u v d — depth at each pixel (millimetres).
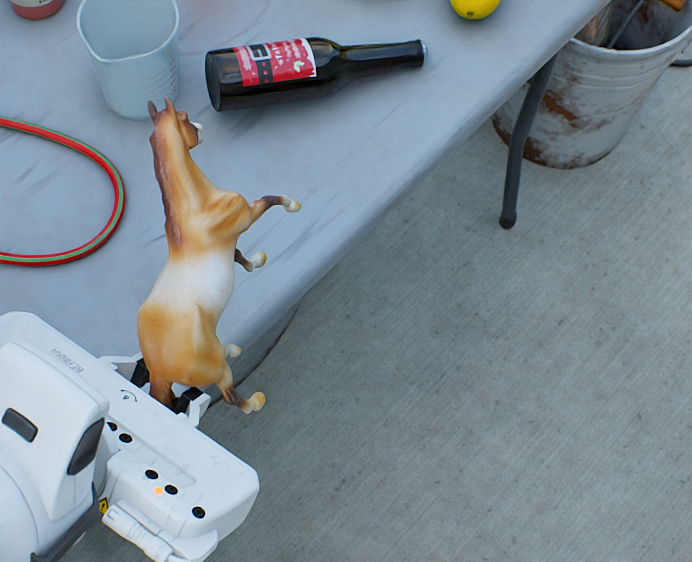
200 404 712
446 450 1725
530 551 1664
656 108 2045
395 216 1905
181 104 1096
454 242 1890
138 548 1627
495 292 1853
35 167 1053
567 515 1692
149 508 613
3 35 1119
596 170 1975
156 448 645
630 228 1926
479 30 1163
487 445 1734
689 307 1866
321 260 1034
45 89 1093
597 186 1960
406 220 1903
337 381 1764
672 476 1731
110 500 624
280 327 1663
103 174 1055
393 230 1893
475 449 1729
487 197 1935
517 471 1718
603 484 1718
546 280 1870
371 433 1729
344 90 1117
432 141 1097
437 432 1737
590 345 1822
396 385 1768
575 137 1866
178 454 648
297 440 1716
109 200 1043
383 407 1750
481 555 1656
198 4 1153
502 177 1955
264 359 1772
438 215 1912
